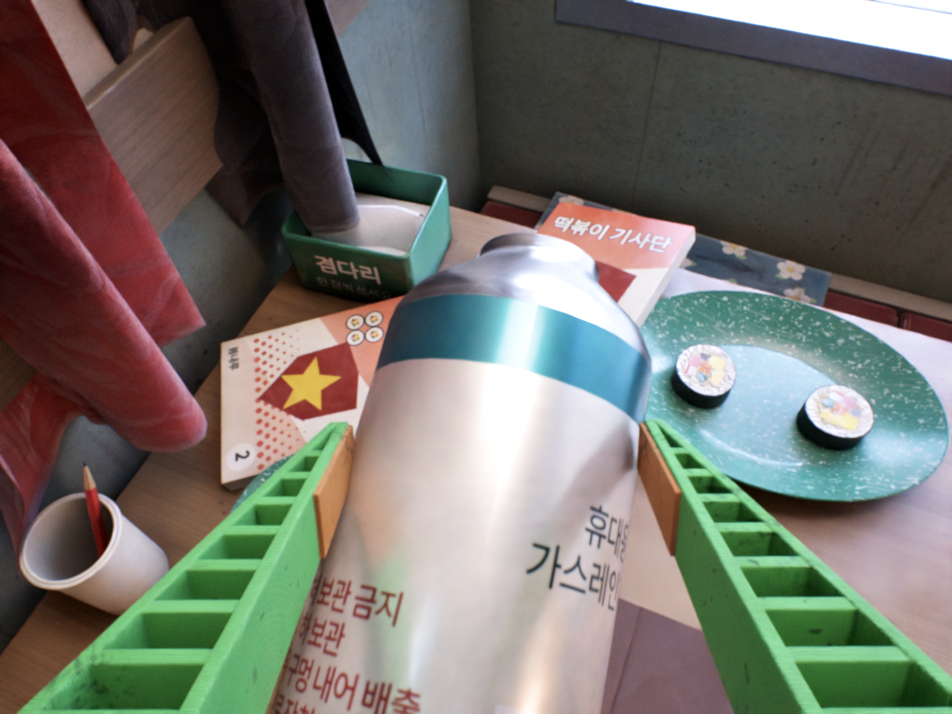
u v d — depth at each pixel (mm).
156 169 476
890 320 927
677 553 127
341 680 127
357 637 129
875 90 766
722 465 486
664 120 899
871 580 461
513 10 861
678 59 827
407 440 143
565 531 137
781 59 777
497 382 143
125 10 429
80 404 463
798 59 770
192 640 95
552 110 956
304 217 547
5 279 351
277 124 483
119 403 427
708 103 856
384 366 161
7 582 482
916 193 842
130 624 91
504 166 1073
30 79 342
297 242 564
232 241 593
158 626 94
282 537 110
